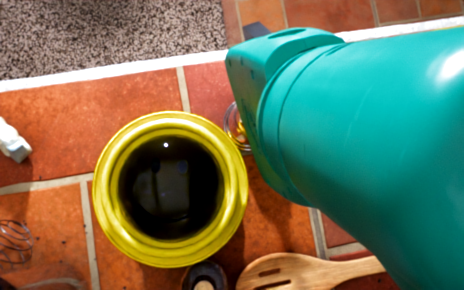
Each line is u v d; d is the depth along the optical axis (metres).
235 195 0.326
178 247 0.326
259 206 0.481
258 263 0.454
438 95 0.100
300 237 0.478
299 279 0.464
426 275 0.106
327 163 0.141
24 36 1.122
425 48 0.117
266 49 0.240
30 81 0.490
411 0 1.194
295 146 0.173
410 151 0.101
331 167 0.138
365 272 0.463
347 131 0.129
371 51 0.148
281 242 0.477
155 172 0.313
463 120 0.096
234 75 0.300
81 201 0.473
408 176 0.101
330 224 0.482
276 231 0.478
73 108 0.486
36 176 0.474
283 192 0.287
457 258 0.100
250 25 0.326
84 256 0.465
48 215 0.469
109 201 0.322
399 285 0.135
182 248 0.319
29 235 0.440
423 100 0.102
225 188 0.334
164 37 1.139
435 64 0.106
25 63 1.112
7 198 0.469
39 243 0.464
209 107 0.493
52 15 1.133
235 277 0.469
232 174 0.328
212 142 0.331
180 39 1.140
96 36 1.131
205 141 0.338
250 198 0.482
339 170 0.132
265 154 0.234
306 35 0.238
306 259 0.461
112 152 0.326
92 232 0.470
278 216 0.480
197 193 0.314
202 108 0.493
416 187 0.100
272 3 1.174
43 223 0.467
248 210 0.480
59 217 0.469
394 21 1.184
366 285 0.475
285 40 0.237
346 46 0.182
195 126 0.331
